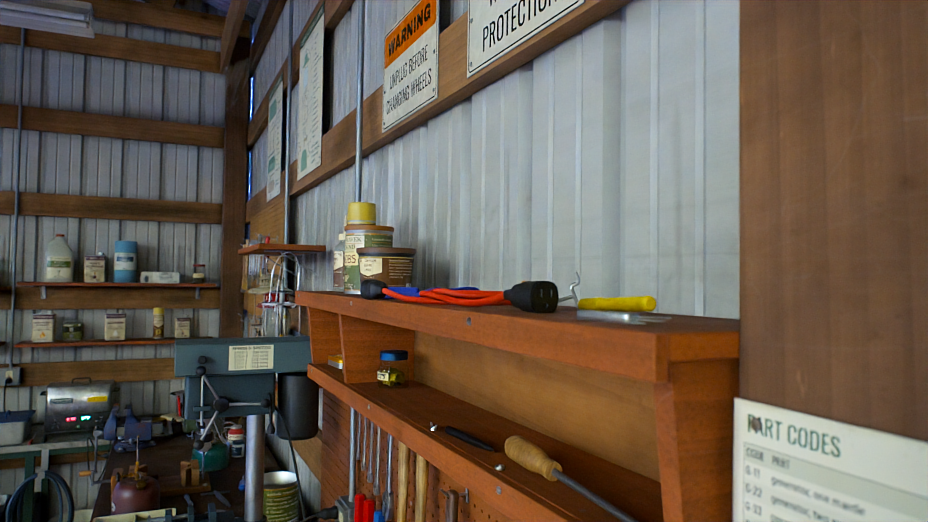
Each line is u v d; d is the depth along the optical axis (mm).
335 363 1434
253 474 1702
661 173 759
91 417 3679
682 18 735
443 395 1110
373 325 1247
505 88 1117
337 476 1852
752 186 427
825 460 373
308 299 1368
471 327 644
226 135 4287
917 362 331
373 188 1813
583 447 764
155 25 4166
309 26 2503
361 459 1639
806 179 391
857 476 356
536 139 1018
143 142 4232
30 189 3958
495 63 1071
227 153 4287
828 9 381
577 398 777
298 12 2964
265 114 3583
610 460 718
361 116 1662
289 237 3006
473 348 1040
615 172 859
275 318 2217
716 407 442
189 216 4306
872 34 357
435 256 1390
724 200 673
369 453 1446
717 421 442
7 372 3809
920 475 326
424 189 1482
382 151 1749
